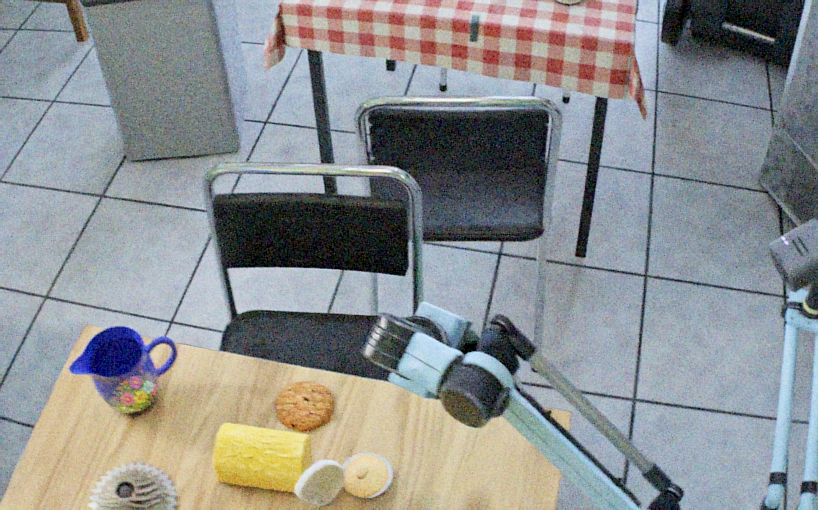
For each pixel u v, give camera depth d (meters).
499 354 0.922
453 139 1.841
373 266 1.741
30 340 2.454
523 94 3.041
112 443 1.383
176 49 2.582
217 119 2.785
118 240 2.685
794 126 2.476
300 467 1.270
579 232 2.511
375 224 1.673
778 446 1.074
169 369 1.471
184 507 1.311
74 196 2.813
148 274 2.596
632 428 2.223
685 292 2.488
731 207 2.687
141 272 2.601
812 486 1.035
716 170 2.790
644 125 2.930
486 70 2.121
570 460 0.922
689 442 2.187
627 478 2.134
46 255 2.657
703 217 2.664
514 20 2.048
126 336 1.389
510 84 3.077
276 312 1.920
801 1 2.790
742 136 2.889
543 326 2.435
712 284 2.502
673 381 2.304
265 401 1.429
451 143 1.850
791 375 1.122
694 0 3.005
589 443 2.202
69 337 2.458
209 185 1.675
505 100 1.737
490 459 1.351
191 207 2.760
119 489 1.330
